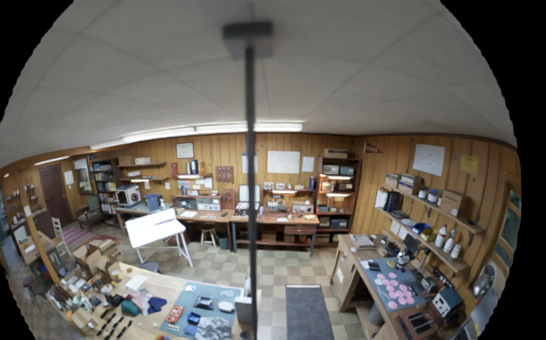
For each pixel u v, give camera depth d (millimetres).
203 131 1797
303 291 2176
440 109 472
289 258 2945
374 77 405
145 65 334
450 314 502
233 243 3305
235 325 944
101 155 3567
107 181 3735
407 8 91
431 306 739
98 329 664
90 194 4013
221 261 2873
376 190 2216
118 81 378
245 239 3179
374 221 2235
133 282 1208
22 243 1160
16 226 1314
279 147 3069
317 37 264
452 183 889
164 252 3030
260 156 3159
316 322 1667
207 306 1061
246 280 1106
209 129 1761
